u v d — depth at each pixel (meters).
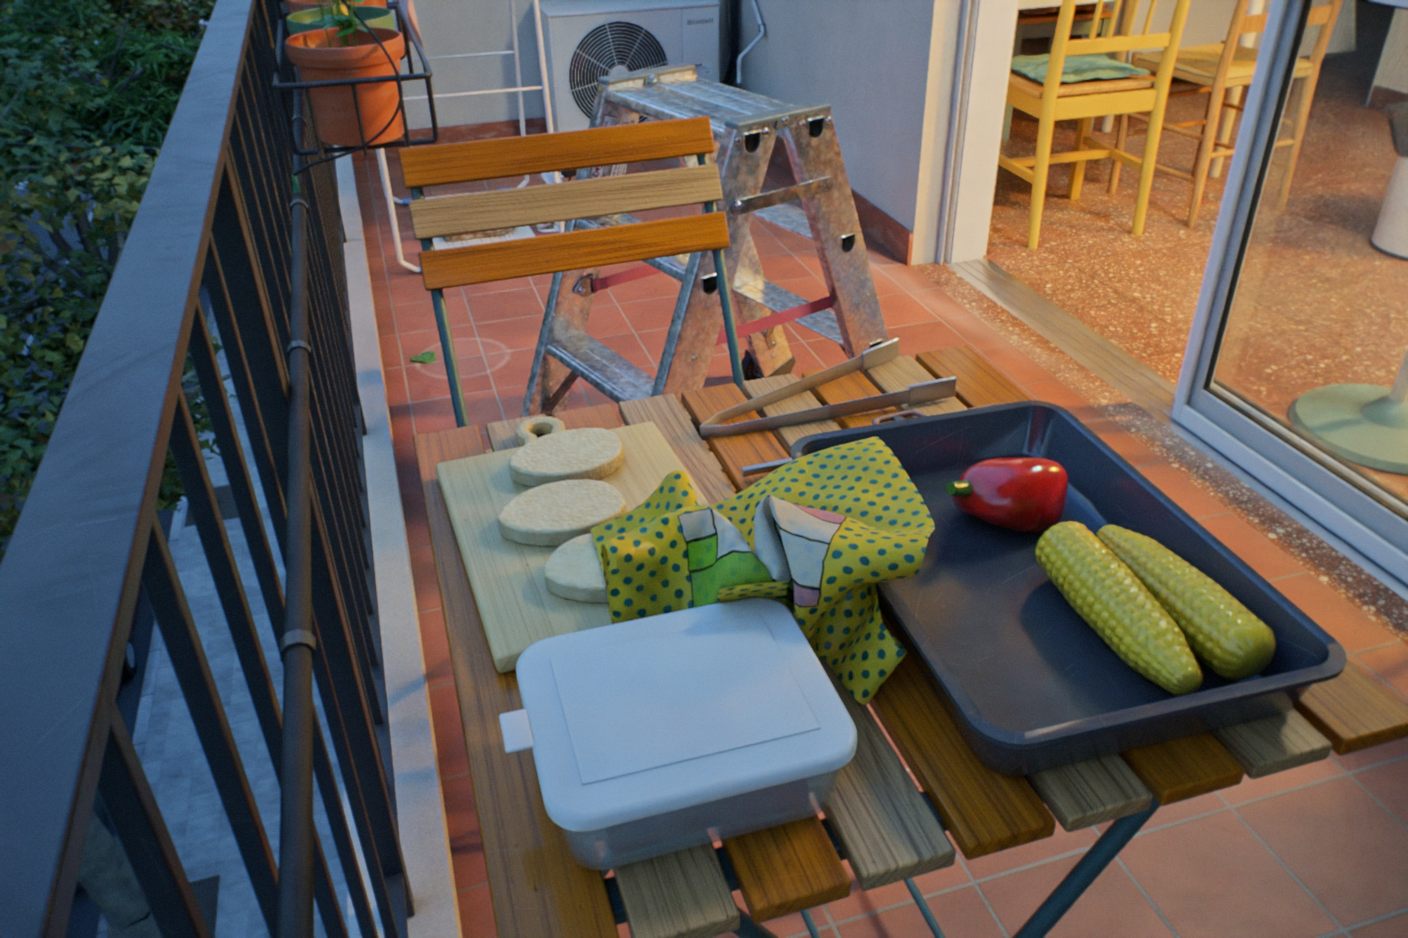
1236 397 2.257
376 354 2.581
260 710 0.656
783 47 3.930
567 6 4.067
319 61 1.376
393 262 3.355
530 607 0.776
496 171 1.421
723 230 1.515
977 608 0.789
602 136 1.459
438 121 4.301
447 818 1.540
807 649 0.668
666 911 0.584
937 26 2.916
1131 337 2.820
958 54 2.970
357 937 1.272
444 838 1.388
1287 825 1.509
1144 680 0.724
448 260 1.410
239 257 0.857
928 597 0.800
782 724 0.613
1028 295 3.047
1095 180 3.916
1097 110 3.210
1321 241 1.990
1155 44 3.142
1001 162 3.447
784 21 3.880
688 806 0.580
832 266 1.999
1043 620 0.777
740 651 0.665
